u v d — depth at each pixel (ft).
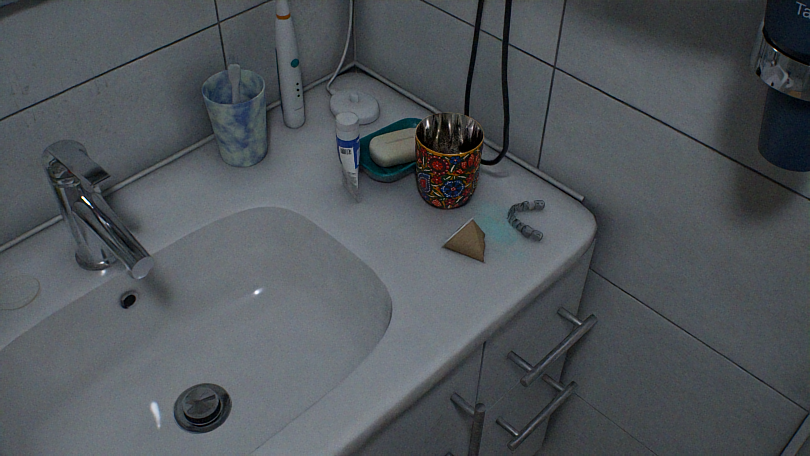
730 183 2.553
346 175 3.019
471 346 2.627
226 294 3.196
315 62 3.563
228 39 3.138
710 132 2.512
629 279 3.127
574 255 2.897
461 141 3.045
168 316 3.056
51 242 2.896
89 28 2.677
